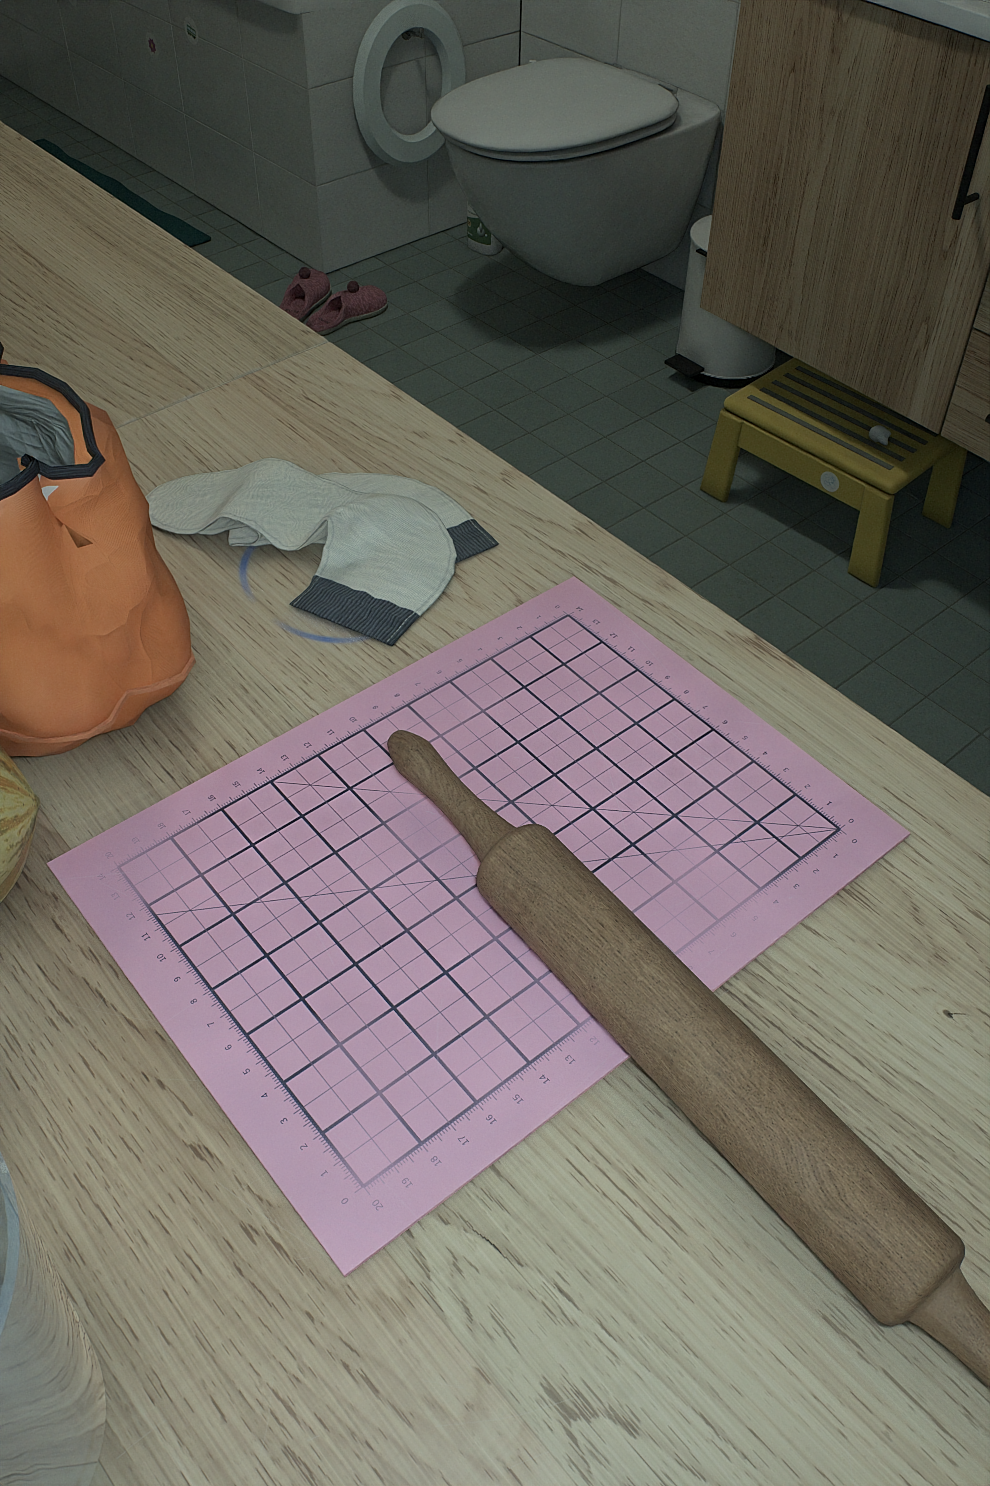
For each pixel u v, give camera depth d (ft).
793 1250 1.387
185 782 1.848
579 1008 1.589
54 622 1.670
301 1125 1.478
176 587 1.858
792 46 5.560
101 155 10.524
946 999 1.609
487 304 8.771
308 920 1.676
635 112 7.347
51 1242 1.384
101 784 1.844
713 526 7.074
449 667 2.008
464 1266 1.374
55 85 11.007
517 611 2.101
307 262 9.124
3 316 2.778
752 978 1.630
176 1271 1.365
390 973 1.622
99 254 2.981
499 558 2.206
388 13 8.084
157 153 10.119
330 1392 1.282
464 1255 1.382
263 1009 1.584
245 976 1.616
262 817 1.796
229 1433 1.253
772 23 5.579
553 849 1.606
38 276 2.906
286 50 8.044
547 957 1.559
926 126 5.252
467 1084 1.516
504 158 7.138
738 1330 1.328
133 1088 1.514
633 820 1.798
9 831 1.570
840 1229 1.298
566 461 7.486
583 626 2.077
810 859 1.753
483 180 7.360
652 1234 1.400
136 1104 1.500
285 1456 1.239
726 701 1.962
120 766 1.868
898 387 6.032
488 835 1.654
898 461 6.433
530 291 8.906
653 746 1.896
